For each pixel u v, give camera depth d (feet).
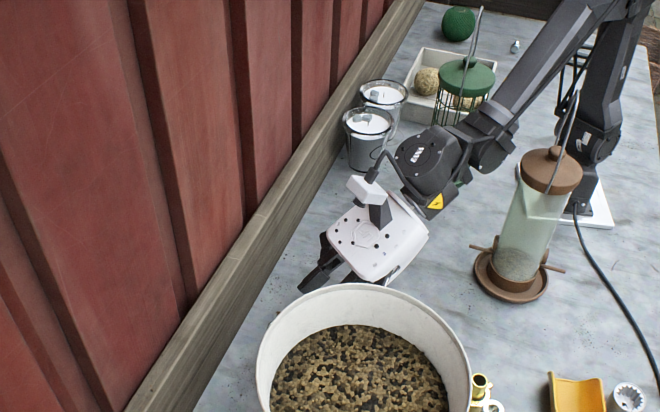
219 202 2.281
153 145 1.838
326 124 3.126
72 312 1.551
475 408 2.334
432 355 2.121
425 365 2.116
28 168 1.260
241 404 2.382
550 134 3.751
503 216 3.198
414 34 4.702
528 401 2.405
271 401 2.033
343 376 2.100
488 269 2.857
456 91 2.914
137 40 1.599
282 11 2.371
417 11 4.879
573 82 2.761
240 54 2.186
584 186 3.034
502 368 2.518
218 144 2.137
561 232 3.115
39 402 1.513
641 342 2.612
